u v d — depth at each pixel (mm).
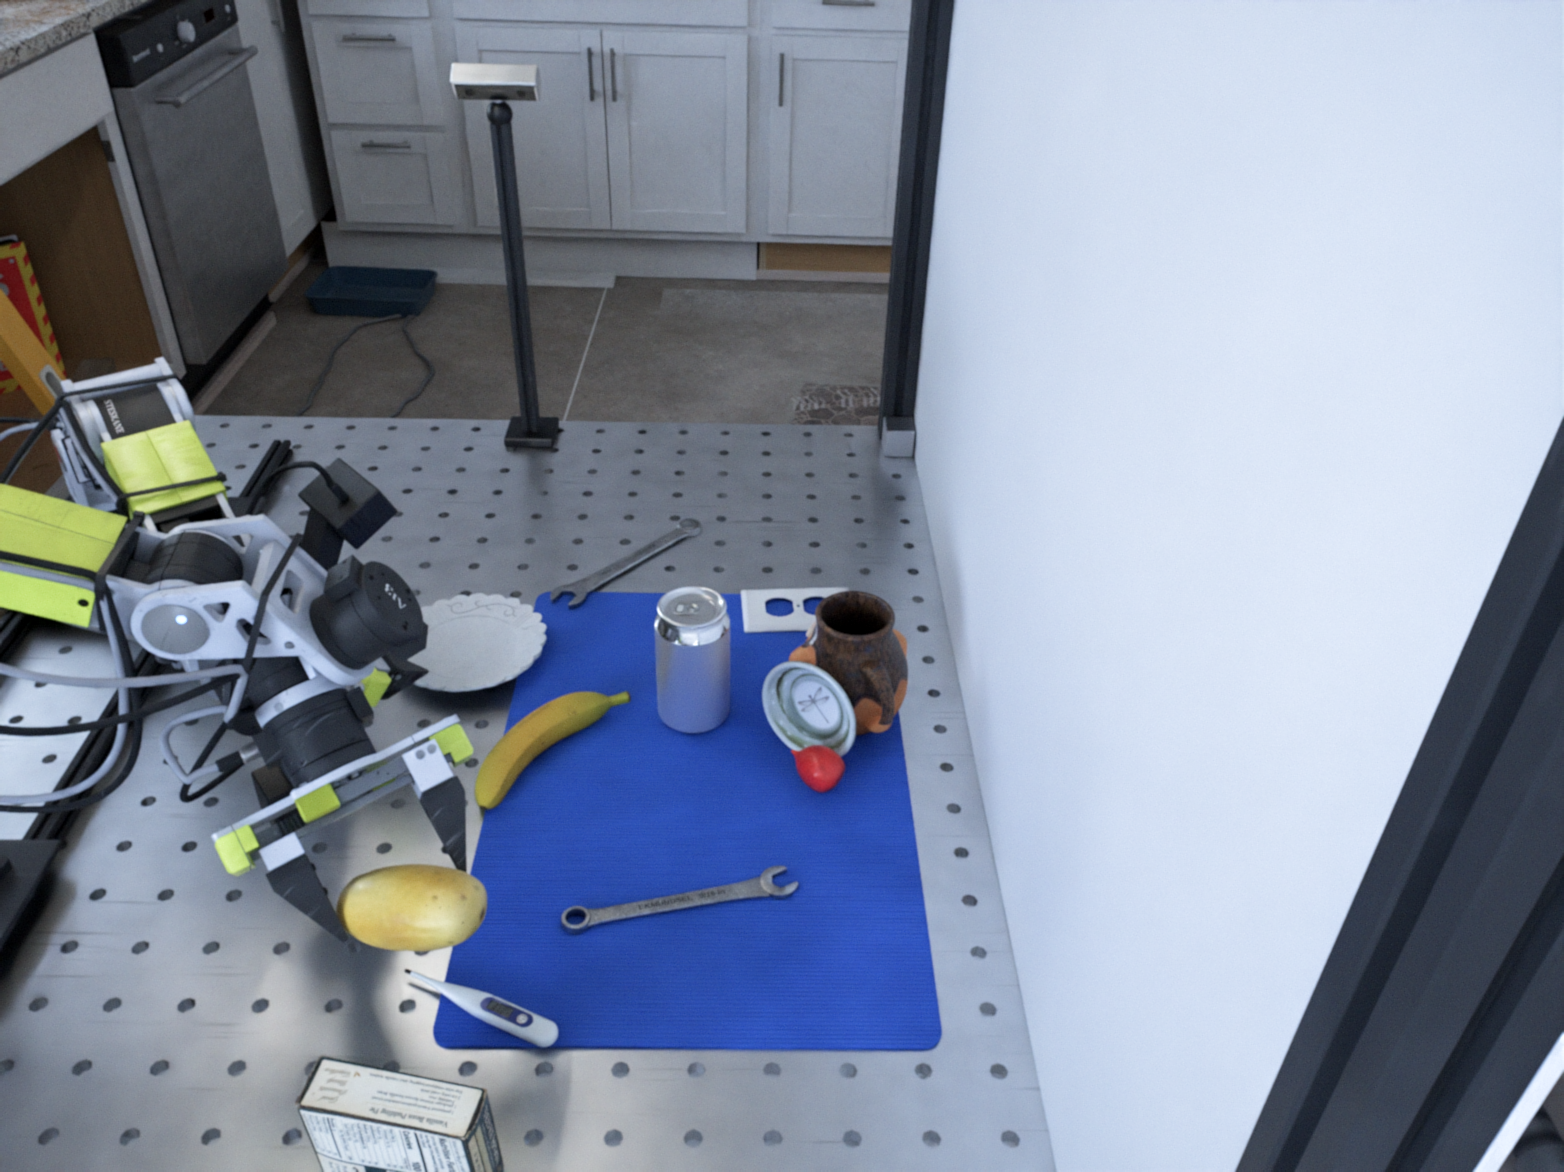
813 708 1113
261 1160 813
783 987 926
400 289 3711
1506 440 342
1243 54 529
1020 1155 827
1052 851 839
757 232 3673
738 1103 853
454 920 780
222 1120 834
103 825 1042
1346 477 433
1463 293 363
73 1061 867
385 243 3783
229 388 3190
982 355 1115
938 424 1370
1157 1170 620
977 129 1154
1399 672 396
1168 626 614
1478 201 356
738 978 931
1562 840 273
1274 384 493
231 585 742
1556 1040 315
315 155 3693
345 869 1010
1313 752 455
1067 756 803
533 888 995
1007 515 999
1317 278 457
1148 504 647
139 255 2716
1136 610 665
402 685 1097
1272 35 499
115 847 1023
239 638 760
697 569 1358
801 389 3255
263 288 3239
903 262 1458
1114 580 705
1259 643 505
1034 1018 885
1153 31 648
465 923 786
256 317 3380
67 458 1195
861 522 1452
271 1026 892
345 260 3817
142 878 998
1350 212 432
